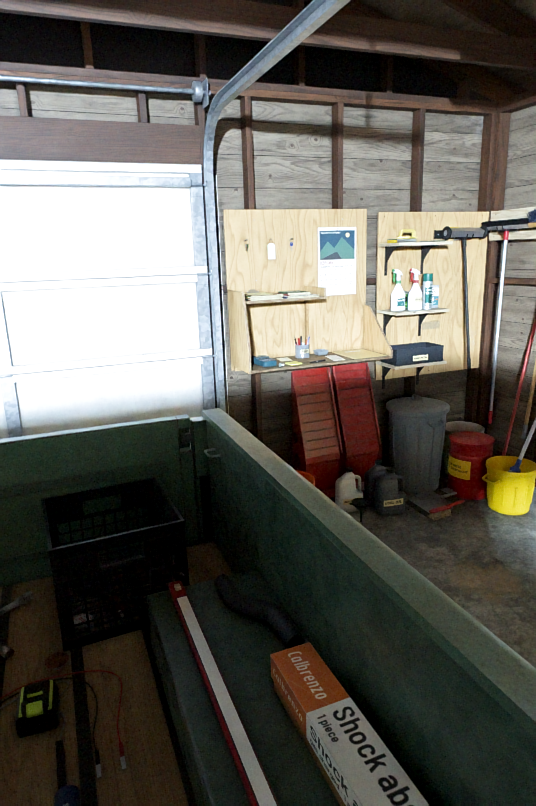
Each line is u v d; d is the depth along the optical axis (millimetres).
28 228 2949
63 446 1639
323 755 856
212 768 896
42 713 1129
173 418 1757
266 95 3257
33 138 2880
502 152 3896
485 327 4202
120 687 1259
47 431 3225
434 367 4136
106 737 1129
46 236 2989
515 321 4038
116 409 3342
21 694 1177
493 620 2553
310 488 1190
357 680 980
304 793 849
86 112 3021
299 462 4024
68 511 1628
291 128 3444
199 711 1009
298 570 1182
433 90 3734
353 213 3614
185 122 3213
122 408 3354
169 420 1743
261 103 3344
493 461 3715
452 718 727
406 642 811
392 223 3731
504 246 3792
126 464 1722
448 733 740
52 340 3121
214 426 1692
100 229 3079
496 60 3029
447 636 723
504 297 4107
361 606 930
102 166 2983
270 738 948
